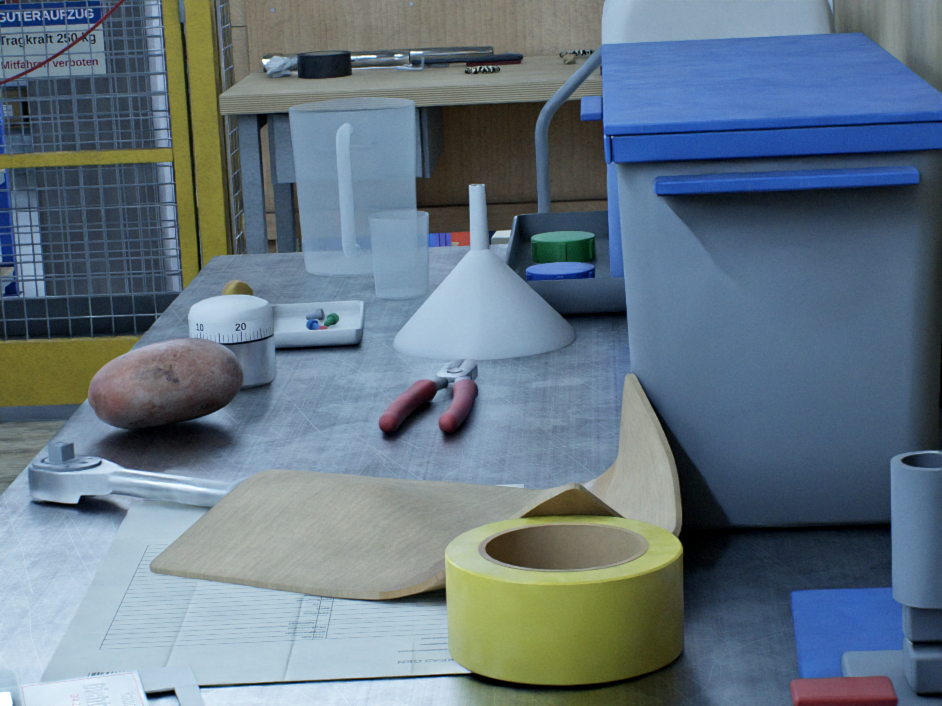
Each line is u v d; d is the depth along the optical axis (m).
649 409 1.336
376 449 1.585
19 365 5.604
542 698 1.116
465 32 5.432
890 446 1.344
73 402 5.616
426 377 1.789
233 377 1.673
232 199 5.607
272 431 1.648
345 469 1.539
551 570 1.134
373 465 1.545
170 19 5.420
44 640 1.234
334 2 5.433
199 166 5.473
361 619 1.238
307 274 2.240
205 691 1.147
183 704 1.125
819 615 1.190
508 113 5.465
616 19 1.974
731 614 1.220
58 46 6.545
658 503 1.313
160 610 1.269
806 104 1.351
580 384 1.742
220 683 1.154
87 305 6.685
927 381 1.337
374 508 1.356
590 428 1.612
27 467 1.584
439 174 5.502
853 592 1.228
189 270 5.537
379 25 5.439
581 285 1.982
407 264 2.234
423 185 5.509
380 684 1.145
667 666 1.150
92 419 1.709
